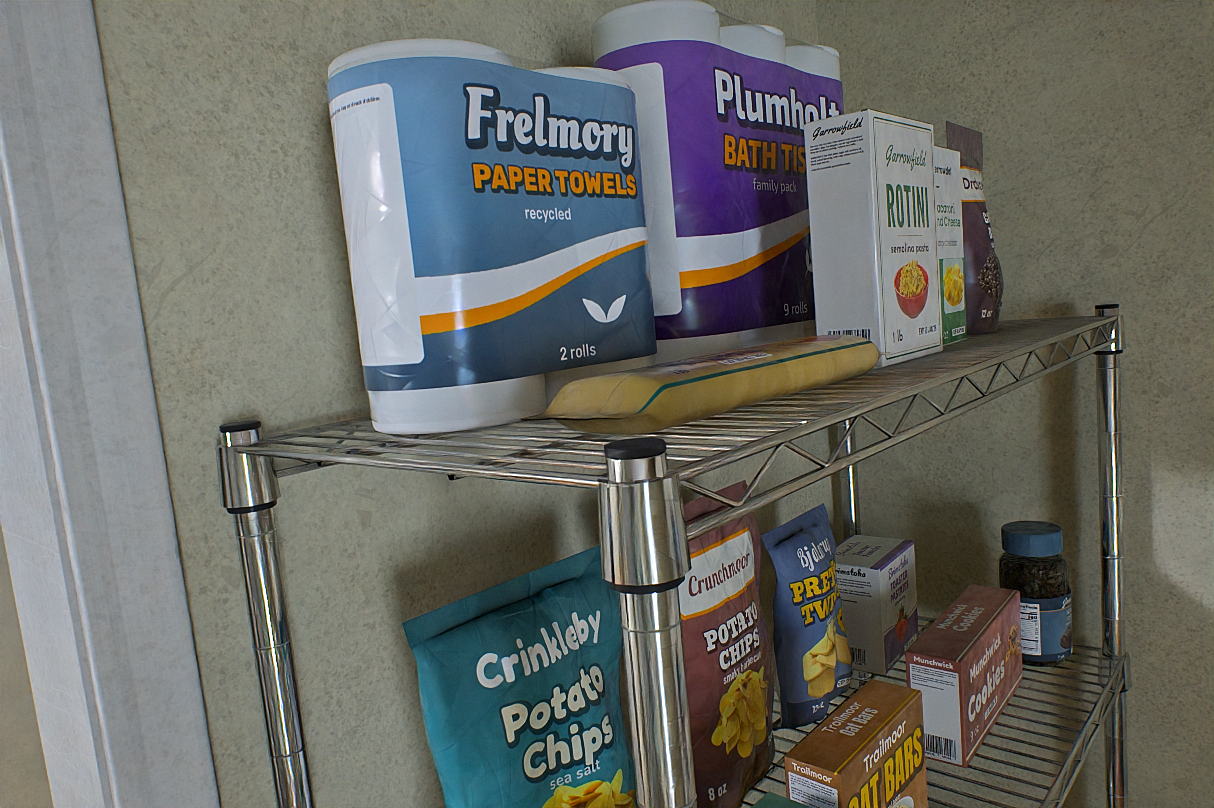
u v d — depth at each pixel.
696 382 0.426
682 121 0.674
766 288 0.756
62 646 0.531
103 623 0.515
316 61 0.627
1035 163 1.059
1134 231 1.002
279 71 0.606
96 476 0.511
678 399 0.412
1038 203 1.063
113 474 0.516
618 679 0.672
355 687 0.658
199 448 0.566
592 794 0.607
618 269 0.580
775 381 0.478
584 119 0.556
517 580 0.615
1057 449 1.093
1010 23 1.053
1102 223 1.022
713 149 0.688
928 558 1.227
